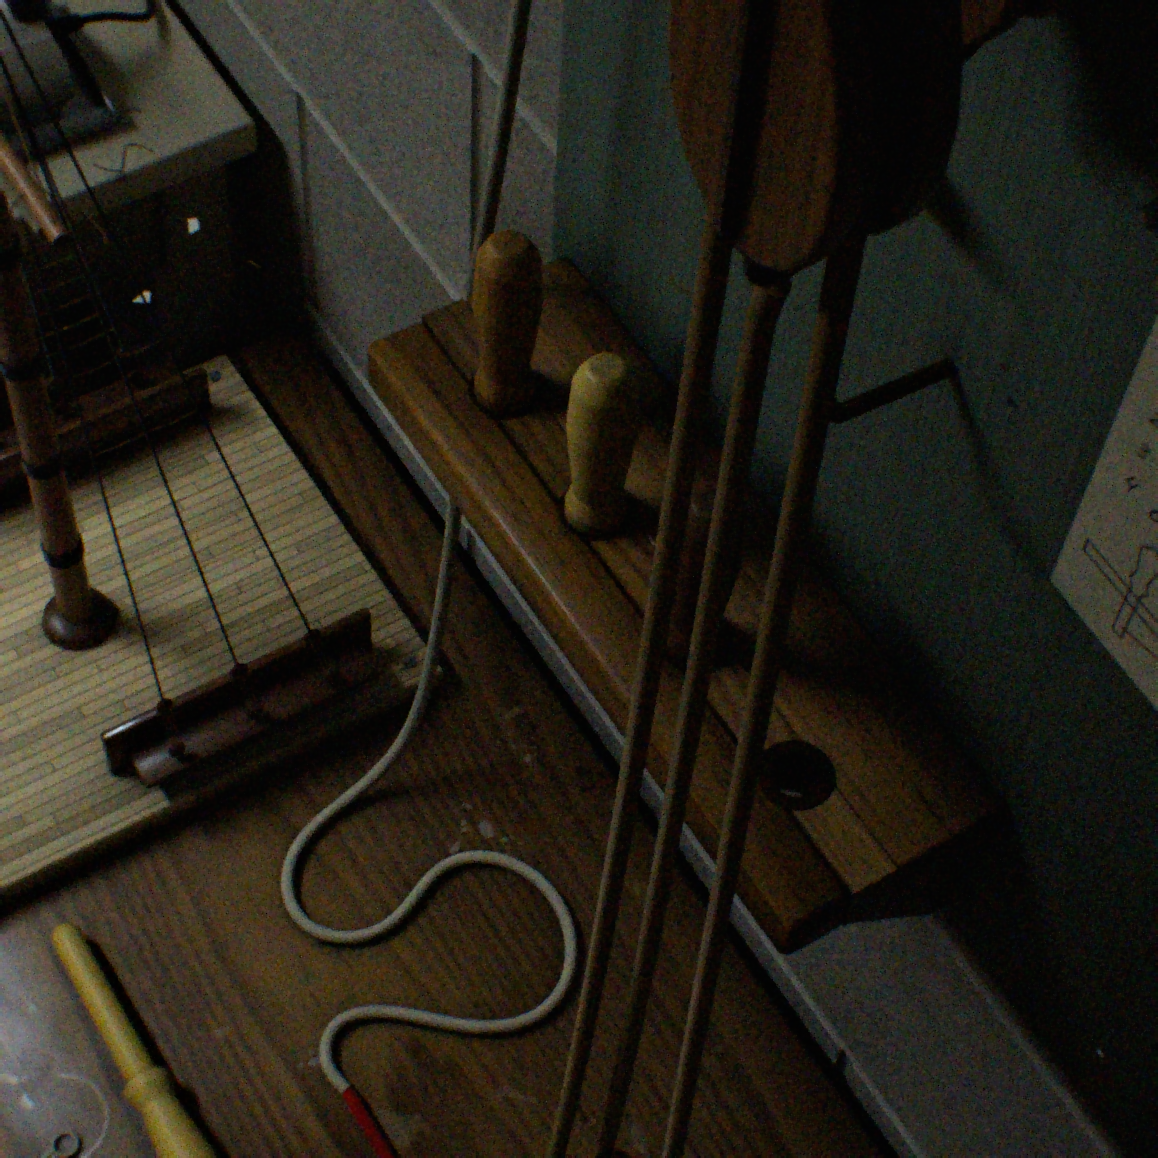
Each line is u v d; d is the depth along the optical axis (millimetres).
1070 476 858
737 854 805
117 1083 1366
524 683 1520
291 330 1664
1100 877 964
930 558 973
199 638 1503
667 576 740
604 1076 1381
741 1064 1389
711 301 638
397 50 1332
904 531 983
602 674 1034
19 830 1426
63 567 1440
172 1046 1379
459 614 1545
